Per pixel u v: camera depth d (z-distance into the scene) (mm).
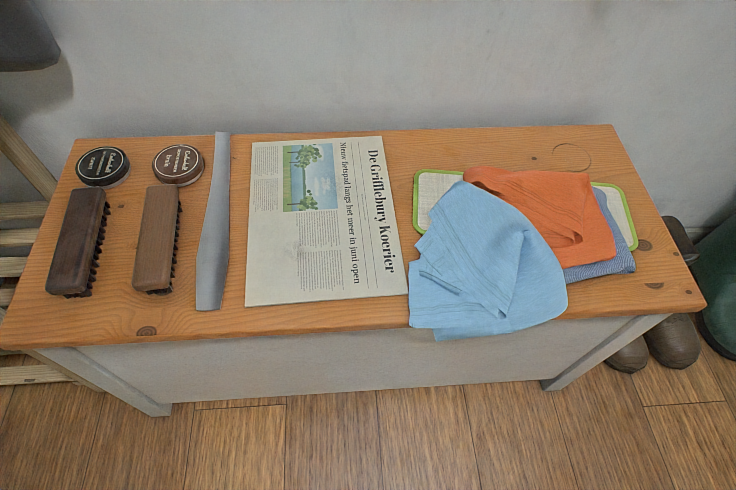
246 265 592
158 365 685
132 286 535
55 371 878
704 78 743
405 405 949
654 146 875
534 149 729
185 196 656
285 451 894
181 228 625
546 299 550
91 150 672
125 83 674
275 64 665
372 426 925
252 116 743
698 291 594
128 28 603
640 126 826
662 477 889
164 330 543
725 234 1016
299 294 570
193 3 581
